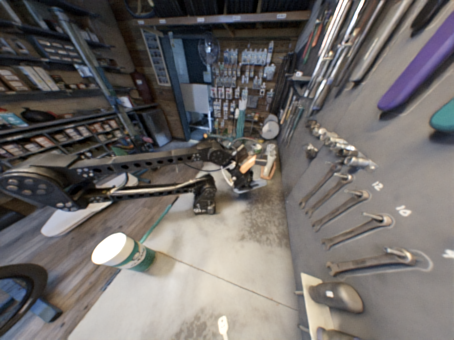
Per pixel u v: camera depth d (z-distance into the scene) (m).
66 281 0.932
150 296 0.316
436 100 0.140
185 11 1.514
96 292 0.894
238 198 0.597
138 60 2.106
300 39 1.256
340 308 0.168
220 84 1.983
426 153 0.138
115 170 0.266
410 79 0.150
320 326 0.197
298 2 0.969
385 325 0.140
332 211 0.254
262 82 1.802
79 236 1.190
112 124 1.794
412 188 0.143
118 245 0.256
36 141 1.227
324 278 0.242
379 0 0.215
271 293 0.333
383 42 0.213
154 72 2.163
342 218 0.231
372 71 0.238
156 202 1.558
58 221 1.163
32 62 1.224
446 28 0.127
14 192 0.204
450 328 0.101
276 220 0.512
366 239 0.181
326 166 0.316
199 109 3.075
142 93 2.200
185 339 0.267
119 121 1.992
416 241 0.131
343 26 0.392
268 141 1.203
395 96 0.163
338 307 0.170
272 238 0.451
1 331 0.637
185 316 0.293
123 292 0.319
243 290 0.335
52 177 0.218
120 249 0.251
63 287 0.905
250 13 1.111
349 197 0.226
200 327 0.281
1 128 1.043
